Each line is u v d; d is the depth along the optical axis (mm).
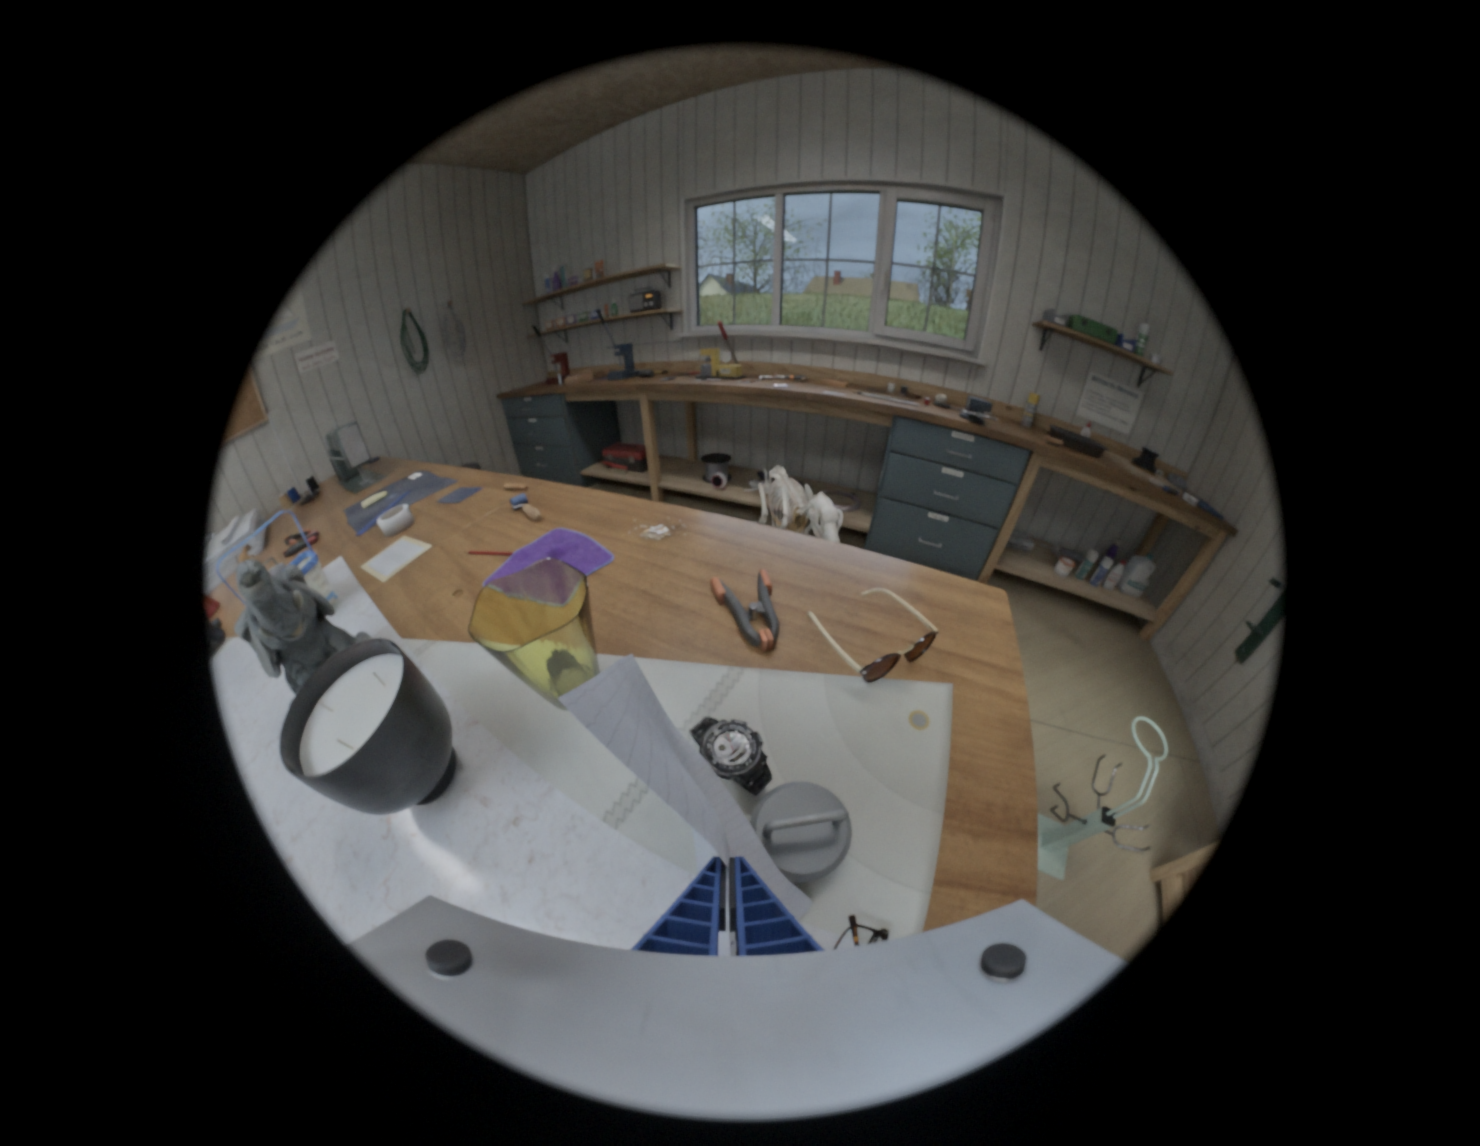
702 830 93
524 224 1885
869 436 2148
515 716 357
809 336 1843
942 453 1484
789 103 954
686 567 593
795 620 497
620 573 578
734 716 377
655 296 1966
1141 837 647
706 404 2492
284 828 161
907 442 1533
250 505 926
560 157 1451
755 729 364
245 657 326
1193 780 719
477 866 219
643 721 161
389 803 185
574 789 299
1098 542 1752
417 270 1379
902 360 1768
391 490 1004
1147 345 987
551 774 308
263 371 752
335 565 597
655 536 671
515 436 2707
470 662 412
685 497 2615
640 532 683
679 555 621
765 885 82
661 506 773
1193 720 897
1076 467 1216
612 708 127
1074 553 1742
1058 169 678
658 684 408
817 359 1979
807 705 388
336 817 204
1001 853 236
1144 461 1110
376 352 1417
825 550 639
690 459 2764
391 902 163
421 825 233
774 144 1168
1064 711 1137
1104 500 1598
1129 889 529
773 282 1796
